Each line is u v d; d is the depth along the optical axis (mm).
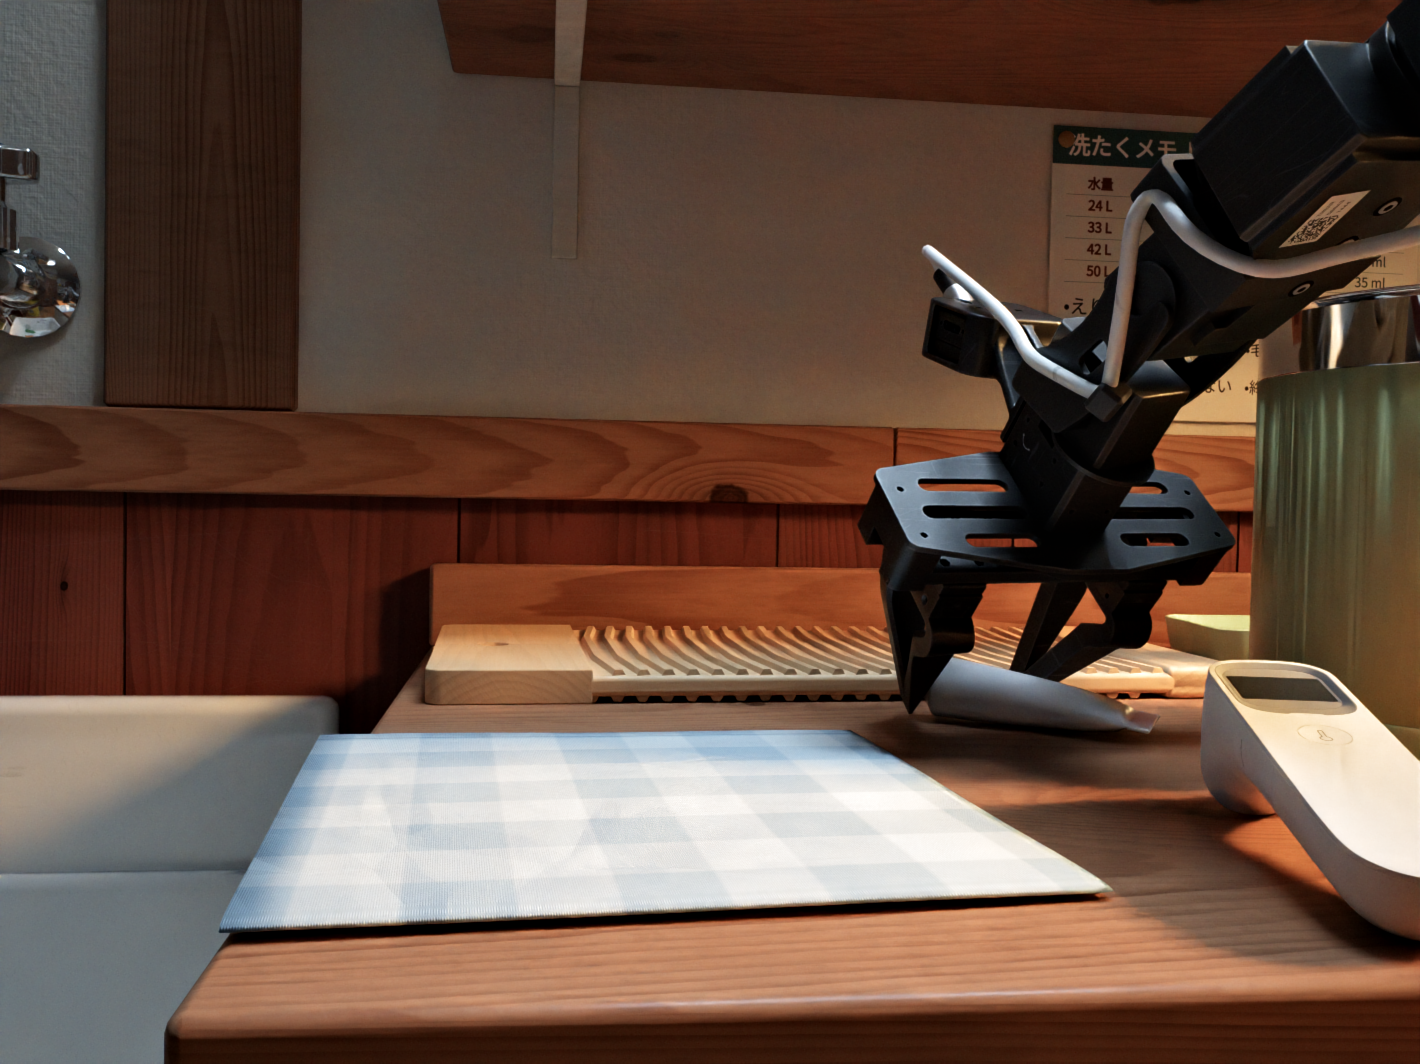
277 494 781
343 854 332
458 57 770
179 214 773
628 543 817
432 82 801
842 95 829
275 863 323
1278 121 356
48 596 774
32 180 716
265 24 776
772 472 817
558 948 280
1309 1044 268
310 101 792
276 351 782
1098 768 475
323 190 795
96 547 777
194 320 776
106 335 771
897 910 309
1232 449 856
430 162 802
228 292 778
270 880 308
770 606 815
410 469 789
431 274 804
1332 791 319
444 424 790
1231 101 370
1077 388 447
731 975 266
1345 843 294
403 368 804
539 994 254
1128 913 310
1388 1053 270
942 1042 258
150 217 771
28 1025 736
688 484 811
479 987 257
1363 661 464
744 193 828
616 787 411
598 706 587
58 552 774
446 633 721
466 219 806
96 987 741
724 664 627
